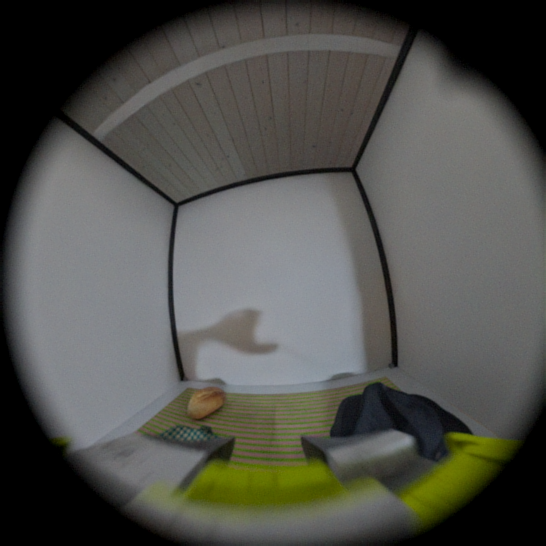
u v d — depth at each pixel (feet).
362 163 1.552
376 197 1.506
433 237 0.858
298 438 0.785
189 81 0.973
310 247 1.749
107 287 0.910
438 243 0.820
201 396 1.083
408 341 1.263
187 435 0.694
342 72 1.095
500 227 0.349
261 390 1.499
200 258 1.870
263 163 3.187
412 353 1.185
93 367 0.614
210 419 0.984
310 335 1.633
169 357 1.572
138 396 0.940
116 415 0.631
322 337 1.618
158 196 1.606
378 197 1.467
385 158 1.118
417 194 0.903
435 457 0.299
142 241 1.386
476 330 0.536
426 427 0.453
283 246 1.780
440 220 0.755
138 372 1.053
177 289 1.854
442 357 0.801
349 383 1.390
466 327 0.615
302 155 3.044
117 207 0.989
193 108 1.432
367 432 0.618
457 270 0.684
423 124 0.559
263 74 1.142
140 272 1.348
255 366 1.643
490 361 0.406
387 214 1.391
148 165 2.195
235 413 1.097
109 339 0.842
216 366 1.681
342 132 2.342
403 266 1.296
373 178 1.442
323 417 0.971
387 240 1.501
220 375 1.663
